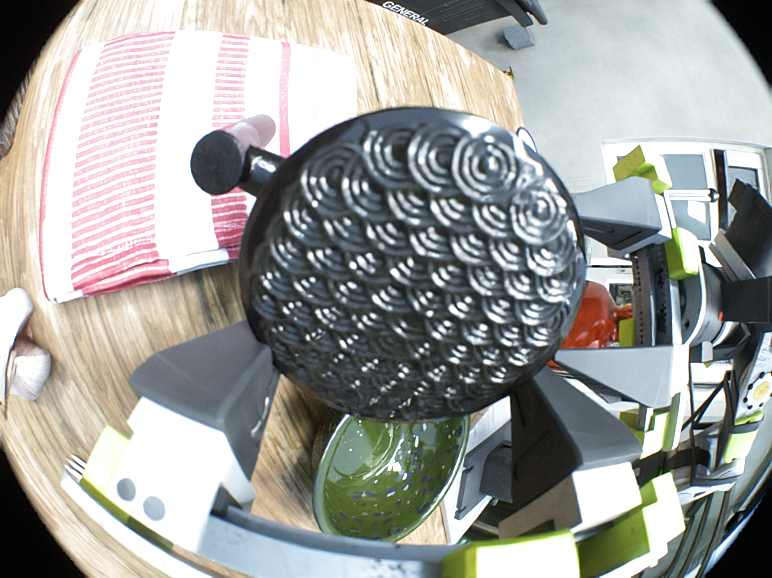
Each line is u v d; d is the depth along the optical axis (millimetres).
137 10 78
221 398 52
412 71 292
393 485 261
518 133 304
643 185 102
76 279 86
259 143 87
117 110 95
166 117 122
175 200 135
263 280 66
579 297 70
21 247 61
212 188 69
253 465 67
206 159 66
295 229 61
